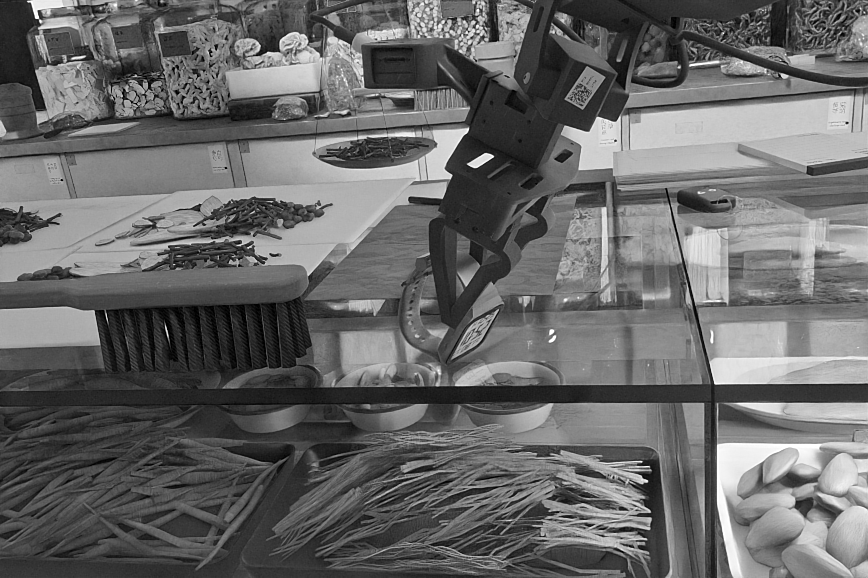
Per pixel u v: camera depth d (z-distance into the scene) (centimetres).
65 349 72.9
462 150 46.0
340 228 91.0
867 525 59.7
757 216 97.4
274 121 212.9
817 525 62.4
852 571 58.4
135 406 97.2
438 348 55.1
